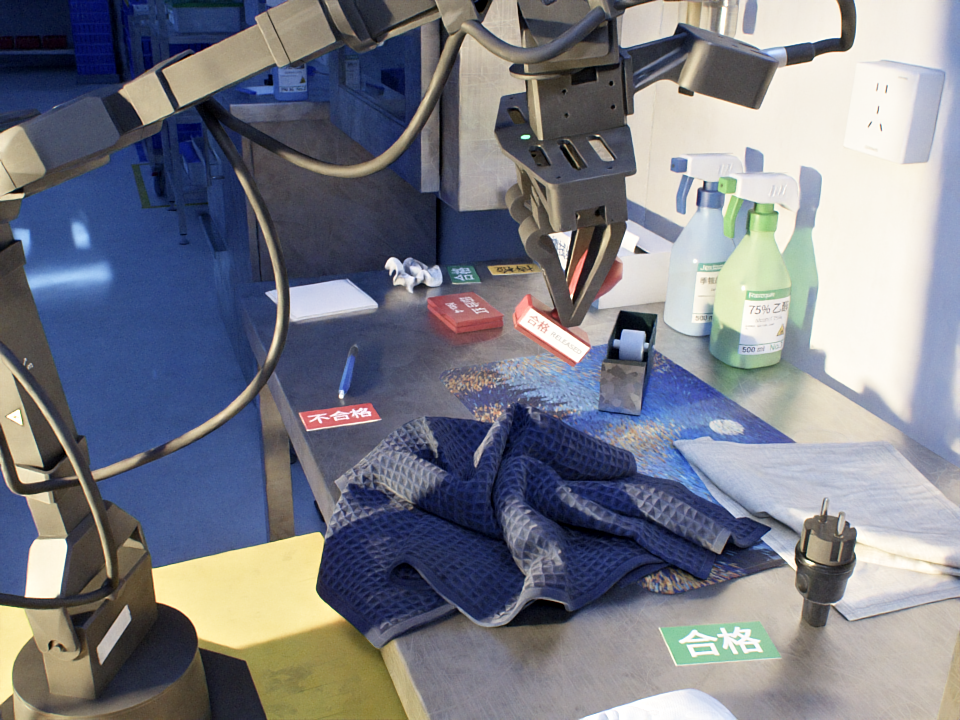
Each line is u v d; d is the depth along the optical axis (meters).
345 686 0.797
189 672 0.698
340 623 0.868
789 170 1.176
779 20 1.160
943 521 0.860
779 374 1.141
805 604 0.731
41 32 9.194
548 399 1.066
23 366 0.553
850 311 1.107
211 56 0.506
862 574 0.786
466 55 1.434
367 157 2.305
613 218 0.473
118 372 3.046
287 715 0.767
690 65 0.499
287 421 1.063
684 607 0.746
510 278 1.435
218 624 0.864
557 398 1.069
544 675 0.676
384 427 1.003
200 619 0.870
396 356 1.169
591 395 1.077
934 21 0.948
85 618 0.648
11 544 2.202
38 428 0.623
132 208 4.768
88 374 3.028
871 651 0.704
